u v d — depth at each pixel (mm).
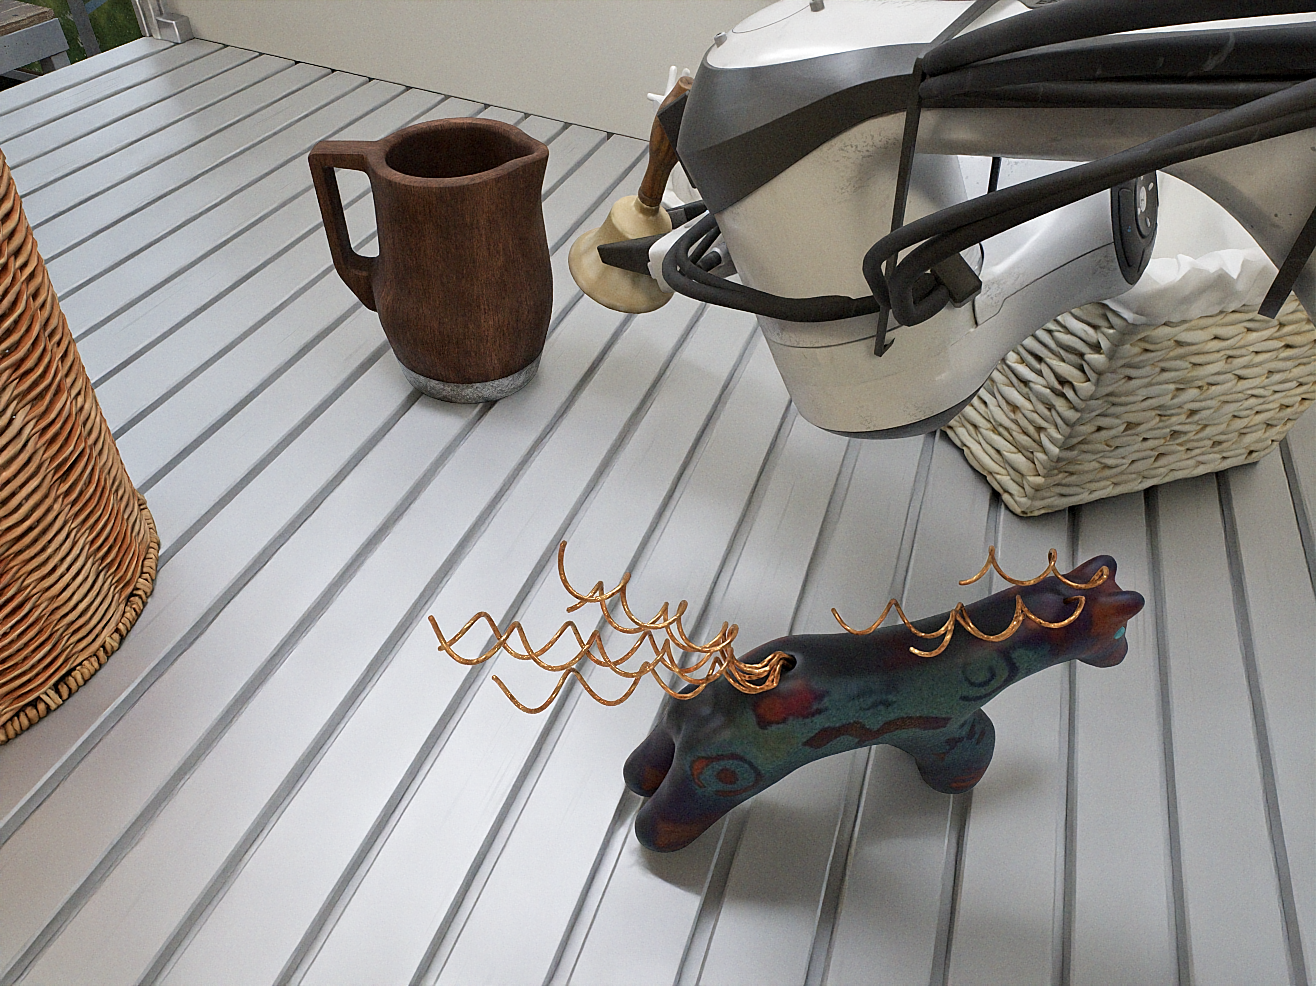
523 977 388
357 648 502
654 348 733
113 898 398
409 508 585
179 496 575
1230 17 124
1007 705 508
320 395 658
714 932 407
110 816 424
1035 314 358
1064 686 535
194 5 1119
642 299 625
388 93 1069
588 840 433
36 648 446
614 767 462
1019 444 592
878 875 432
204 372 667
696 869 427
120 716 473
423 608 541
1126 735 500
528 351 651
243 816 429
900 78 268
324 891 407
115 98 1001
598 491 609
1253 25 215
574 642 517
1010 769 479
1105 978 406
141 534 522
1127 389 528
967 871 437
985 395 615
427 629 515
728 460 641
